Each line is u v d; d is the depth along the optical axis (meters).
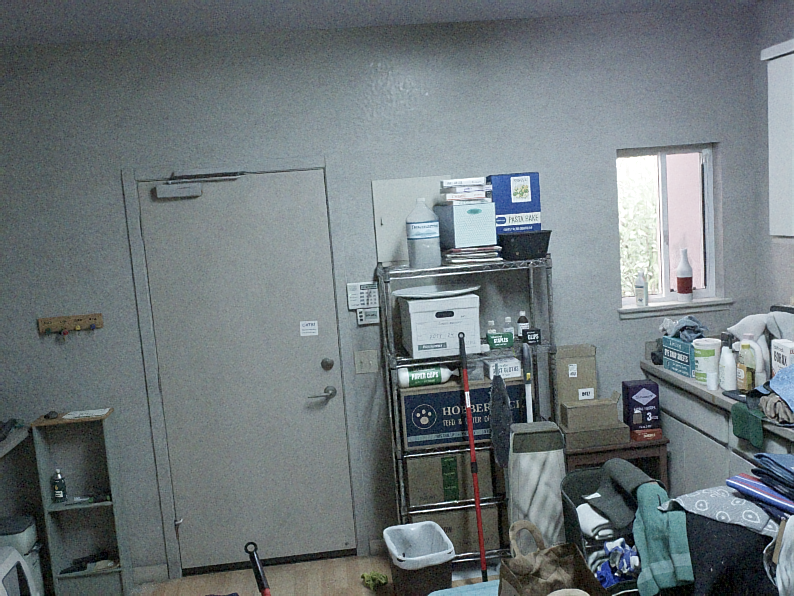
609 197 3.996
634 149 4.070
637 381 3.878
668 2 3.738
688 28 3.936
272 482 3.984
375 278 3.915
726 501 2.681
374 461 4.027
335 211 3.845
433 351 3.568
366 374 3.968
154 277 3.799
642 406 3.819
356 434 3.991
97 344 3.805
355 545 4.072
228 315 3.859
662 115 3.975
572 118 3.926
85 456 3.864
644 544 2.804
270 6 3.257
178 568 3.973
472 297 3.557
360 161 3.838
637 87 3.944
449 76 3.835
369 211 3.872
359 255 3.892
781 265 3.899
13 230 3.700
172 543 3.954
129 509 3.919
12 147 3.656
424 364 3.597
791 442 2.909
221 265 3.827
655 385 3.810
